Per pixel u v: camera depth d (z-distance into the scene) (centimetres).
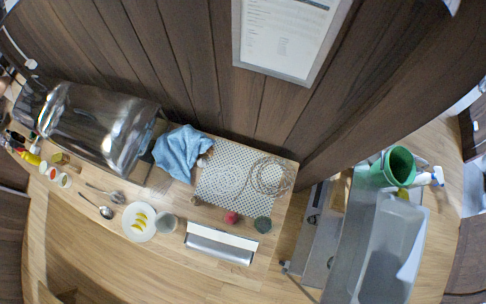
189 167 98.1
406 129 50.0
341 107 61.1
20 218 159.9
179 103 99.5
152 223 93.8
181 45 58.7
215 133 122.7
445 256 157.6
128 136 77.6
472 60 17.3
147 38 58.8
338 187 127.0
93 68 88.1
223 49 55.7
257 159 103.8
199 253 91.3
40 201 178.6
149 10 46.7
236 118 95.5
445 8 15.1
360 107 57.3
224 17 44.4
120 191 99.0
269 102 74.3
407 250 80.4
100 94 81.1
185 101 95.4
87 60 81.4
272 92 68.0
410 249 78.6
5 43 67.0
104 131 75.3
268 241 92.9
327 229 120.5
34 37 64.6
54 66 96.7
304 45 44.1
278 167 102.6
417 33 26.7
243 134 110.3
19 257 150.2
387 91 42.4
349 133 65.6
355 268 80.1
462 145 198.2
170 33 54.5
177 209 97.0
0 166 132.4
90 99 80.0
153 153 102.1
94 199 97.5
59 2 42.3
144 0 43.2
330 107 63.5
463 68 21.5
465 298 76.6
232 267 89.5
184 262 89.9
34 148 96.9
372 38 34.6
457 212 172.7
